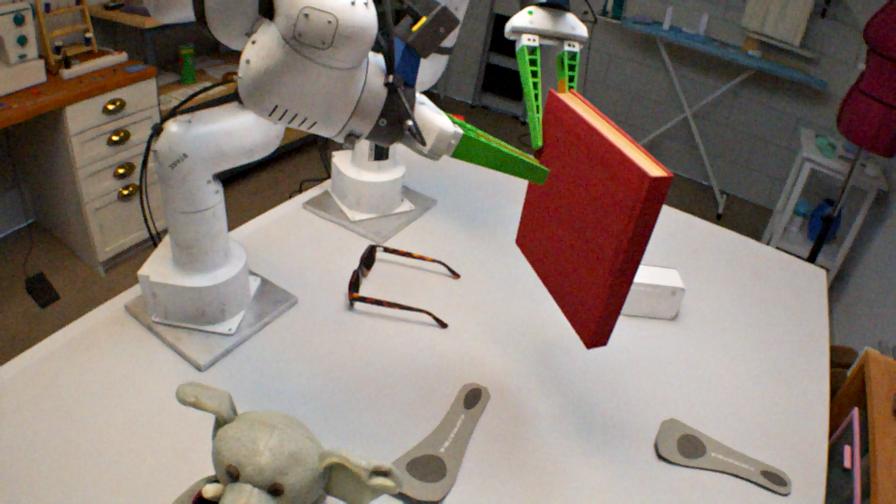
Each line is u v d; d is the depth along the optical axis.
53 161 1.807
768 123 3.020
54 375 0.630
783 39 2.609
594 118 0.549
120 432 0.584
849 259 2.291
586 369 0.779
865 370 0.765
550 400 0.723
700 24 2.842
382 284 0.886
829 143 2.071
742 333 0.882
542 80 3.676
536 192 0.645
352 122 0.420
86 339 0.693
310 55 0.366
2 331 1.644
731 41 2.936
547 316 0.868
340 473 0.440
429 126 0.443
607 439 0.676
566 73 0.625
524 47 0.613
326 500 0.563
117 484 0.527
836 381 1.492
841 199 1.742
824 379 0.800
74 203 1.834
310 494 0.413
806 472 0.641
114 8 1.970
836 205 1.761
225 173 2.505
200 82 2.382
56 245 2.092
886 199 2.010
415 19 0.419
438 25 0.420
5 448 0.523
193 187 0.639
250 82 0.385
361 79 0.409
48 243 2.095
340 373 0.720
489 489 0.601
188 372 0.681
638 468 0.641
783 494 0.611
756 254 1.110
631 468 0.640
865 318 1.807
